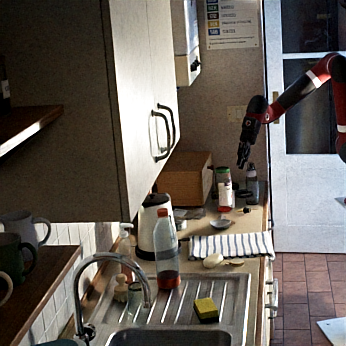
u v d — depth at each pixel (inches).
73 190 58.54
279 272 172.05
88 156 57.41
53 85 56.03
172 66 84.04
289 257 180.47
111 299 87.29
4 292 50.41
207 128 130.08
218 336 77.95
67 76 55.62
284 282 166.32
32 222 55.55
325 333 140.60
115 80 55.20
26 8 54.46
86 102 56.03
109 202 58.36
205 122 129.79
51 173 58.39
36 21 54.65
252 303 83.47
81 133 56.90
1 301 46.56
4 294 50.08
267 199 120.77
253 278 90.25
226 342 77.50
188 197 118.79
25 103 56.87
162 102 76.15
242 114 127.88
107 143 56.81
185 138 131.32
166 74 79.41
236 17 122.96
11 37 55.36
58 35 54.72
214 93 127.88
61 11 54.10
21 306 47.98
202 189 117.87
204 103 128.73
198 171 117.04
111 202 58.33
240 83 126.57
